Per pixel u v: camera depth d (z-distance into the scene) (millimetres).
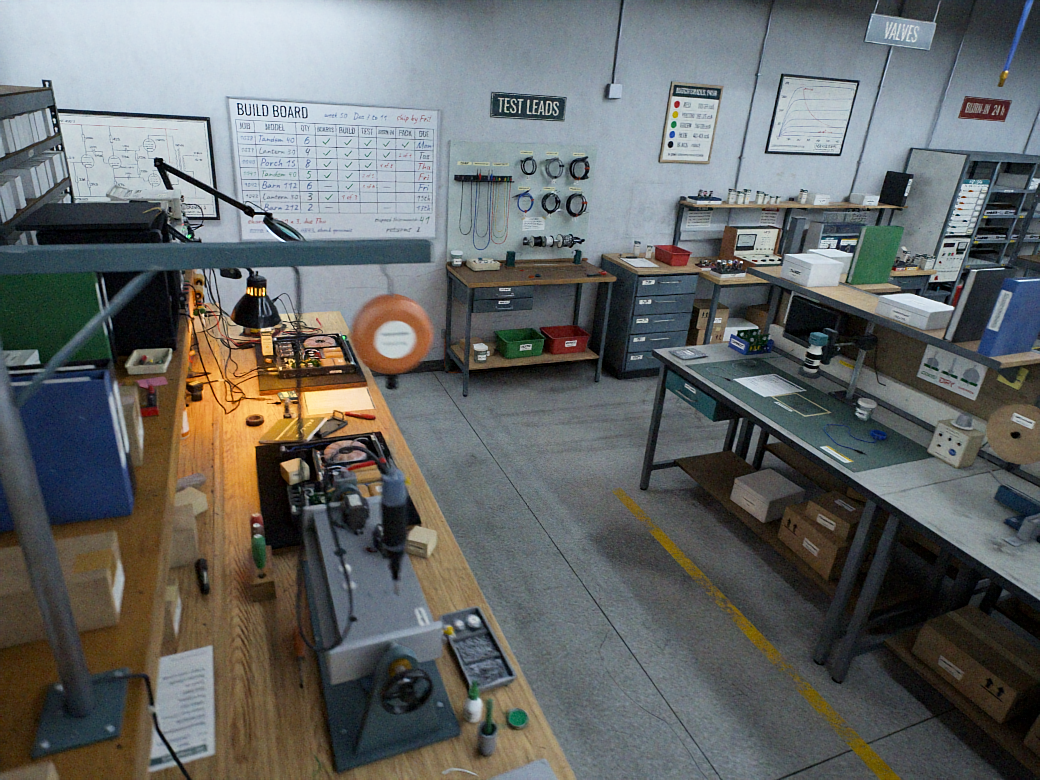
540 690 2613
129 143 4008
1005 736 2340
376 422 2660
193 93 4036
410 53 4397
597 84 4961
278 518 2001
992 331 2476
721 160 5639
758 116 5598
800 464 4036
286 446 2324
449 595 1788
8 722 890
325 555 1556
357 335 823
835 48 5608
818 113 5800
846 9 5494
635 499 3902
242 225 4433
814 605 3171
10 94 2369
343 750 1343
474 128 4754
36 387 722
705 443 4605
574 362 5824
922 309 2759
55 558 806
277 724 1400
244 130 4210
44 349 1840
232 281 4563
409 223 4848
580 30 4751
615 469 4201
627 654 2812
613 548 3465
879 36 4363
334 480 1777
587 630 2922
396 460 2405
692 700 2619
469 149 4778
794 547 3229
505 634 2868
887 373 3213
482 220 5034
